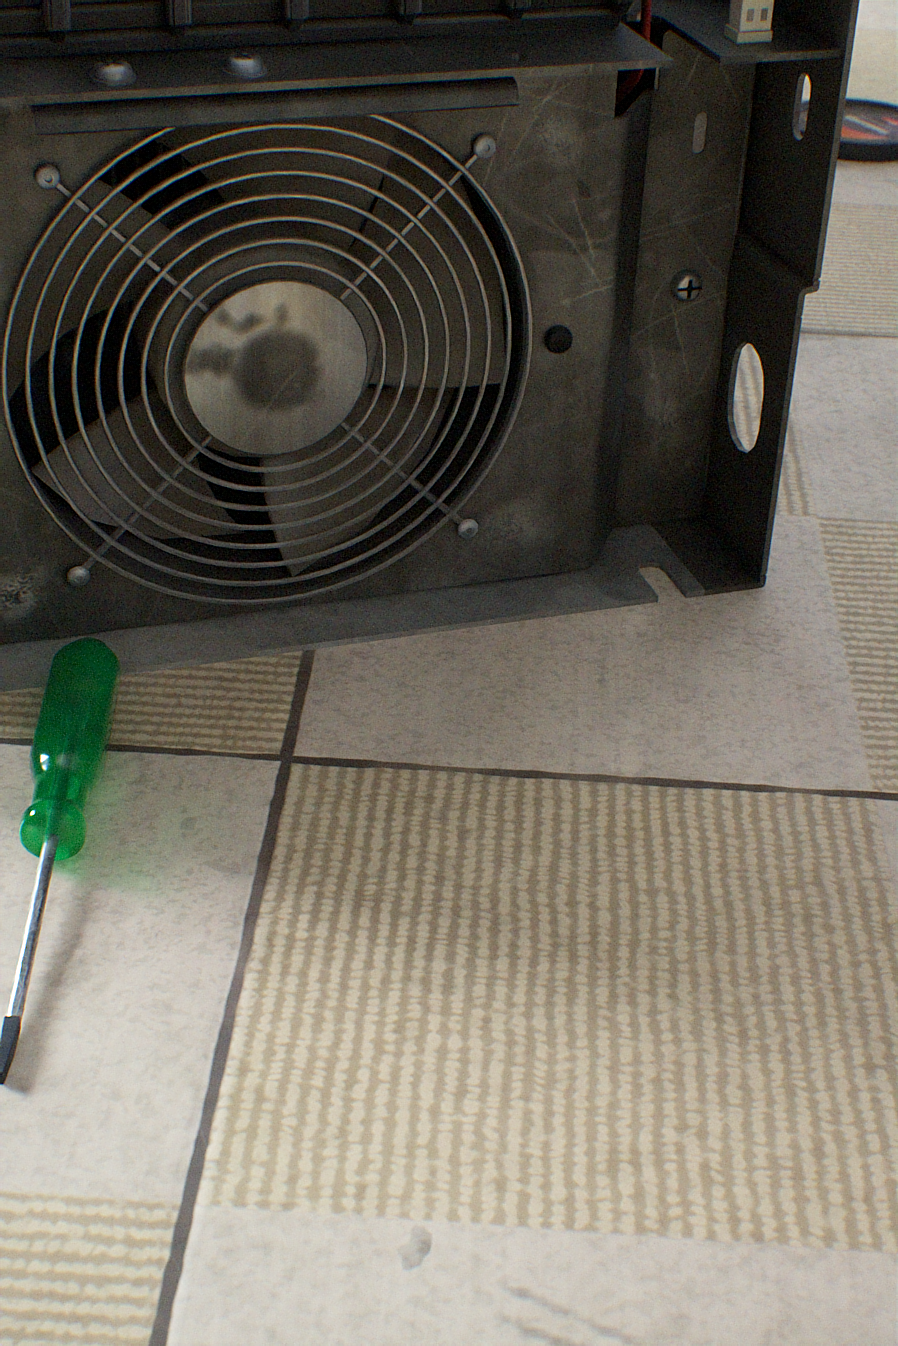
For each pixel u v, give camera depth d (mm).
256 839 491
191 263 526
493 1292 376
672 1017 442
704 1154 407
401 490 567
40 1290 373
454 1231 388
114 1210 390
